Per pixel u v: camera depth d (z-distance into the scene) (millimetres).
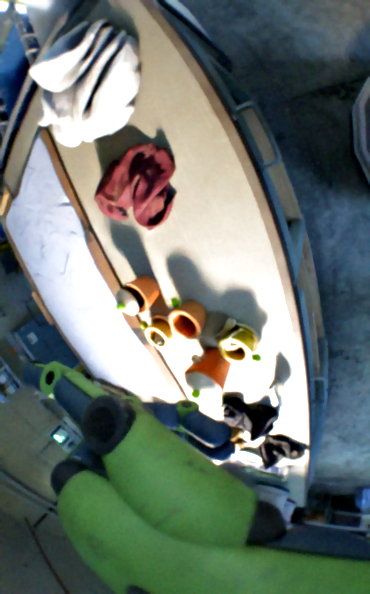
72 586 999
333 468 1815
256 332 314
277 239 235
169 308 398
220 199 245
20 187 452
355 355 1074
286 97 613
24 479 2199
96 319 565
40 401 2820
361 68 347
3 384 2413
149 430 57
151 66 173
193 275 329
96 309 534
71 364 2803
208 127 199
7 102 404
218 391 336
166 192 272
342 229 815
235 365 387
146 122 227
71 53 133
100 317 545
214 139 205
